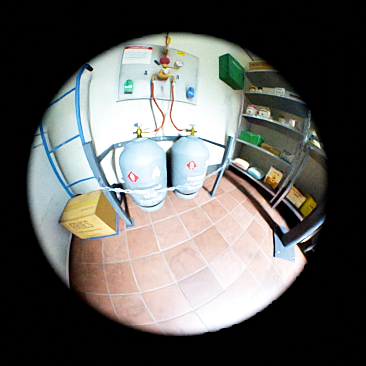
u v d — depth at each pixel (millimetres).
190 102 498
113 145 444
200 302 142
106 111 310
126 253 343
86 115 237
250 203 696
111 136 436
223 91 492
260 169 931
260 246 337
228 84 421
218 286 206
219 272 276
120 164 359
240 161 1048
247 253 329
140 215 579
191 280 257
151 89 337
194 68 273
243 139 873
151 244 419
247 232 456
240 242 406
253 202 705
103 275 181
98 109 267
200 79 371
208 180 997
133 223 513
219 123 750
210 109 609
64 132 178
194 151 468
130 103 359
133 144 350
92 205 306
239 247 379
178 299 165
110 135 428
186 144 477
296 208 311
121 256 319
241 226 508
